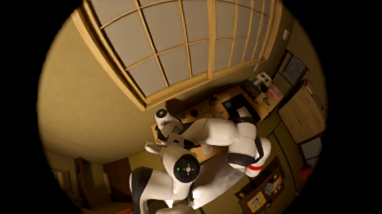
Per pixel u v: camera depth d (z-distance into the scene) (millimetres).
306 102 541
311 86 433
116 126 644
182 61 511
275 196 394
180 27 338
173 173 165
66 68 161
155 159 1324
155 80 541
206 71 650
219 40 417
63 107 248
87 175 763
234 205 716
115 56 304
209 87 777
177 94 635
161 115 503
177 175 163
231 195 834
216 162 730
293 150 808
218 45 463
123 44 294
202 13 297
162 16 265
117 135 746
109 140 748
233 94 875
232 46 485
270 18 279
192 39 414
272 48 639
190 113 841
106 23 177
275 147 1011
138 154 1394
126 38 280
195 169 182
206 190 602
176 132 511
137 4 170
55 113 209
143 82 512
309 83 462
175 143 324
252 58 652
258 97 822
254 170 341
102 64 264
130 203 833
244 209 476
